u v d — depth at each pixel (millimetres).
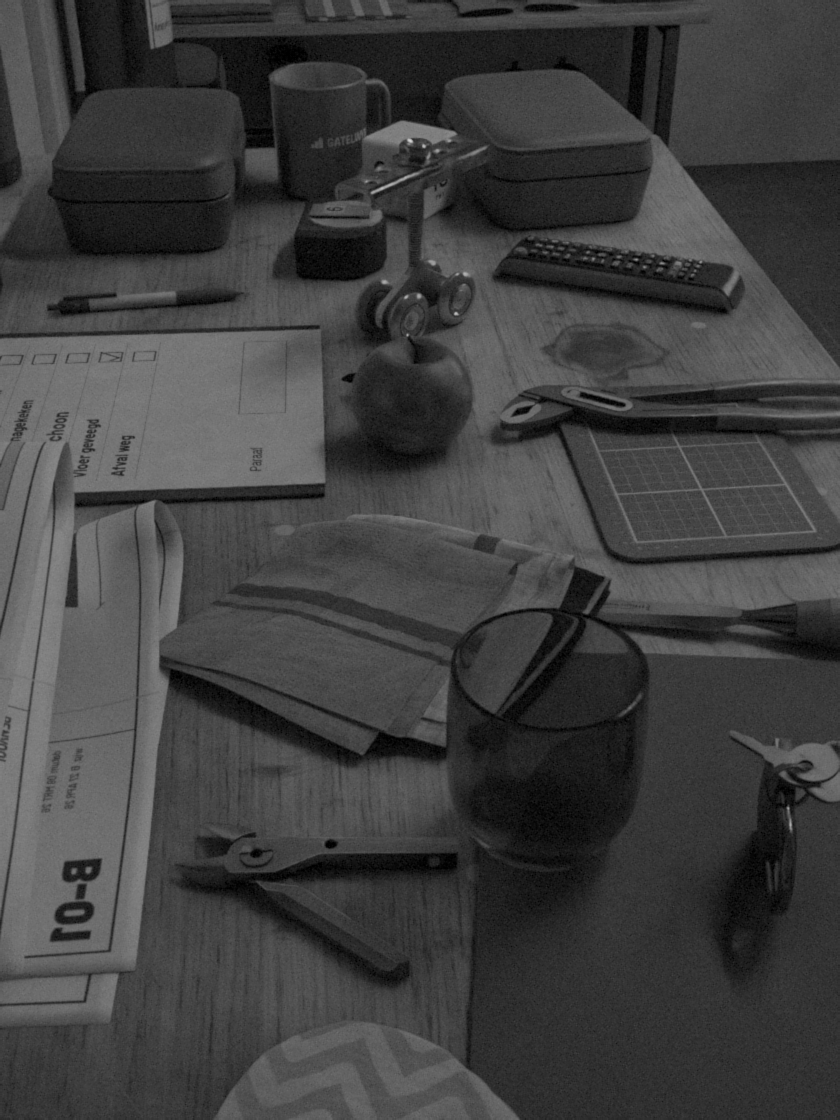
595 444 852
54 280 1068
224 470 828
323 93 1154
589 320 1009
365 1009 515
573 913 548
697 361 955
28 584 640
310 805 602
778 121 3537
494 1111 474
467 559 711
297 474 824
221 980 526
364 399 828
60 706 649
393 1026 509
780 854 520
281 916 551
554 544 769
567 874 565
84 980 526
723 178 3498
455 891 562
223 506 801
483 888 558
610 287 1047
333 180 1198
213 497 804
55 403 897
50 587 674
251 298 1041
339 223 1060
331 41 3311
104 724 636
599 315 1016
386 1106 479
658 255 1060
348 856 567
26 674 633
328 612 688
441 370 819
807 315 2828
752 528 775
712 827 586
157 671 650
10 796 584
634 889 558
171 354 955
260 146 3252
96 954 535
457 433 842
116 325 1002
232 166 1129
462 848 581
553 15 3019
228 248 1122
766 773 560
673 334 990
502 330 996
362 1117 476
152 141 1107
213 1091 487
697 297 1023
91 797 604
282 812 598
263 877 559
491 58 3373
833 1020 507
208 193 1083
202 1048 501
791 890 518
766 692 659
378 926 547
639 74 3376
